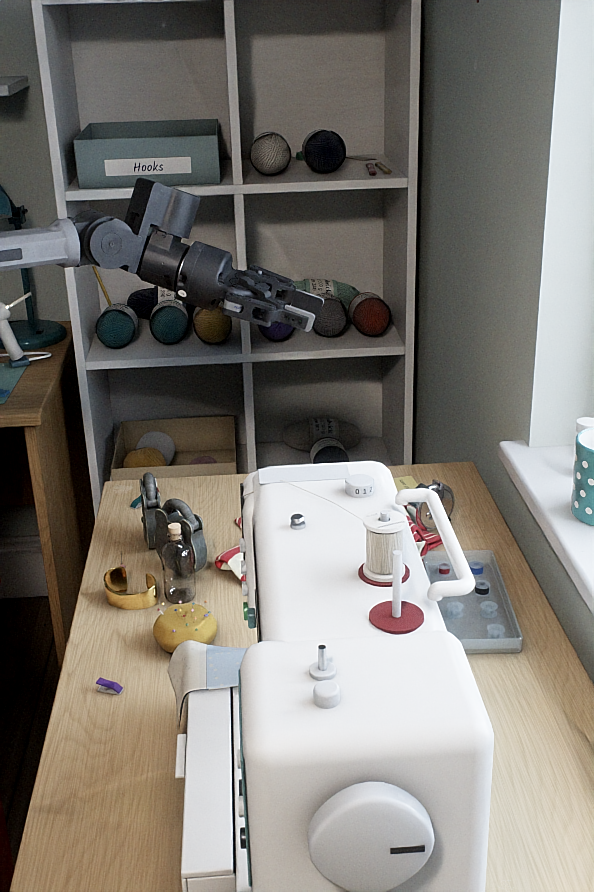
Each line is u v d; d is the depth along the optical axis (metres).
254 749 0.597
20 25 2.153
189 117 2.217
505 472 1.539
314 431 2.429
